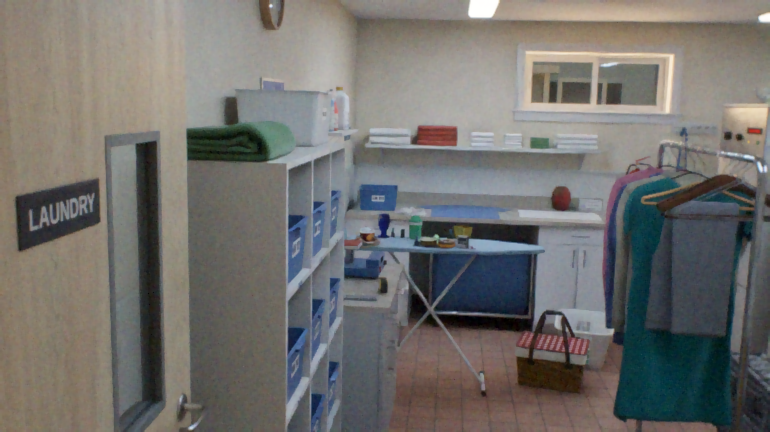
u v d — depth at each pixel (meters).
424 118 6.264
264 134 1.953
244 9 2.902
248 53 2.981
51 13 1.121
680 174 2.937
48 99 1.120
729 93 6.008
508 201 6.281
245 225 1.970
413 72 6.216
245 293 1.998
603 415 4.256
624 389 2.967
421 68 6.205
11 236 1.032
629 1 4.839
